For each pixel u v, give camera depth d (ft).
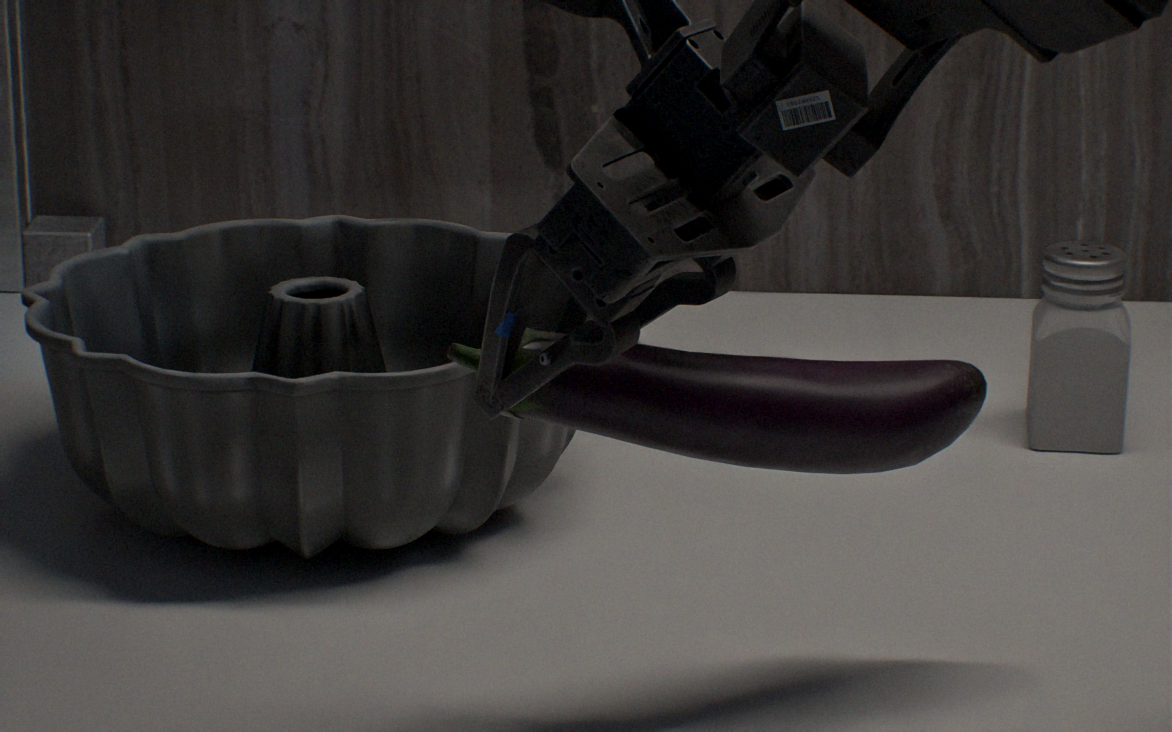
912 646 3.639
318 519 3.756
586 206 2.883
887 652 3.620
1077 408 4.313
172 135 5.099
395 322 4.447
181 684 3.504
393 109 5.062
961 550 3.955
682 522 4.045
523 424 3.885
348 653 3.598
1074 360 4.289
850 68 2.946
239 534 3.795
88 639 3.631
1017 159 5.035
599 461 4.281
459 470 3.816
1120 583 3.847
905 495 4.158
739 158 3.012
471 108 5.054
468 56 5.023
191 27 5.031
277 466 3.718
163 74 5.062
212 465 3.724
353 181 5.110
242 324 4.432
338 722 3.406
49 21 5.040
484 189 5.103
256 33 5.028
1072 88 4.987
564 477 4.214
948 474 4.244
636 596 3.785
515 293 3.043
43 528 3.995
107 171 5.127
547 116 5.052
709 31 3.067
